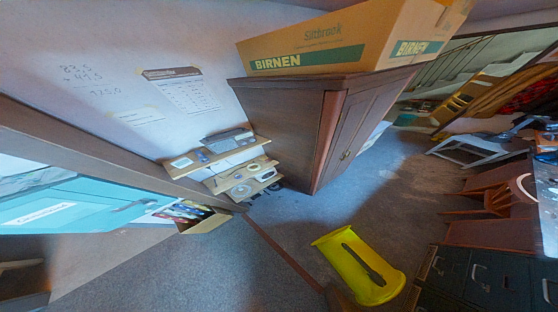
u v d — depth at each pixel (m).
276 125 0.736
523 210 0.828
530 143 1.430
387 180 1.706
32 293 1.048
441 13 0.355
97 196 0.503
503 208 0.927
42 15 0.328
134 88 0.503
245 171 1.094
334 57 0.375
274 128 0.779
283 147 0.925
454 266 0.815
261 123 0.829
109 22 0.385
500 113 1.693
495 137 1.488
